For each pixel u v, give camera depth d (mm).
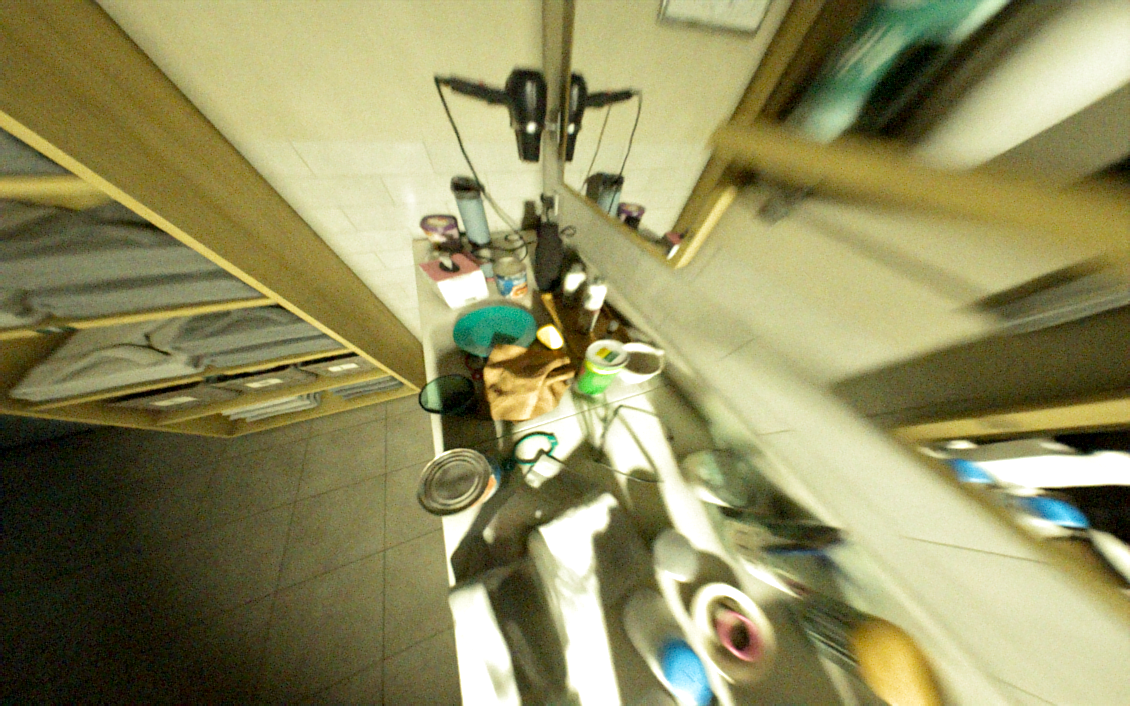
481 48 592
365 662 726
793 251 290
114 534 876
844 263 254
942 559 261
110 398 754
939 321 212
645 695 274
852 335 267
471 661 286
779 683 289
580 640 301
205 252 455
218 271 535
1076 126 145
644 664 292
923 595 286
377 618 784
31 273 425
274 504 961
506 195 911
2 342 630
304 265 699
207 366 743
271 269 578
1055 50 109
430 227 793
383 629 770
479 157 782
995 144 135
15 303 479
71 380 631
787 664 299
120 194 361
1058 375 174
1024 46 113
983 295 190
